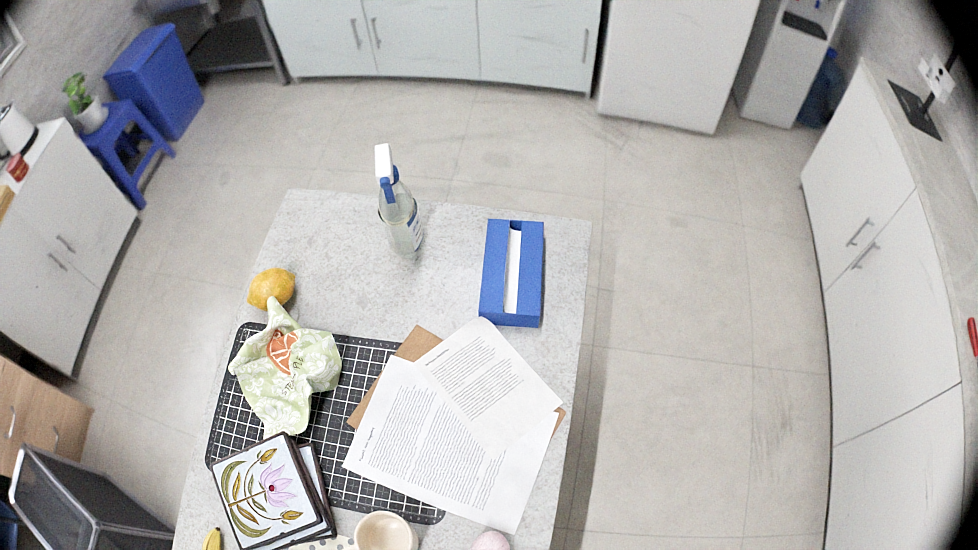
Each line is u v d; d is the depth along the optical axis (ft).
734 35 4.922
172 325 5.740
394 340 2.870
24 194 3.993
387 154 2.469
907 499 2.632
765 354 5.123
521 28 6.036
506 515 2.376
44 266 4.554
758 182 6.273
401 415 2.636
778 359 5.078
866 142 4.098
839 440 4.150
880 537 2.833
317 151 6.909
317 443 2.598
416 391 2.689
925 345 2.907
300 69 7.283
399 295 3.001
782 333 5.220
